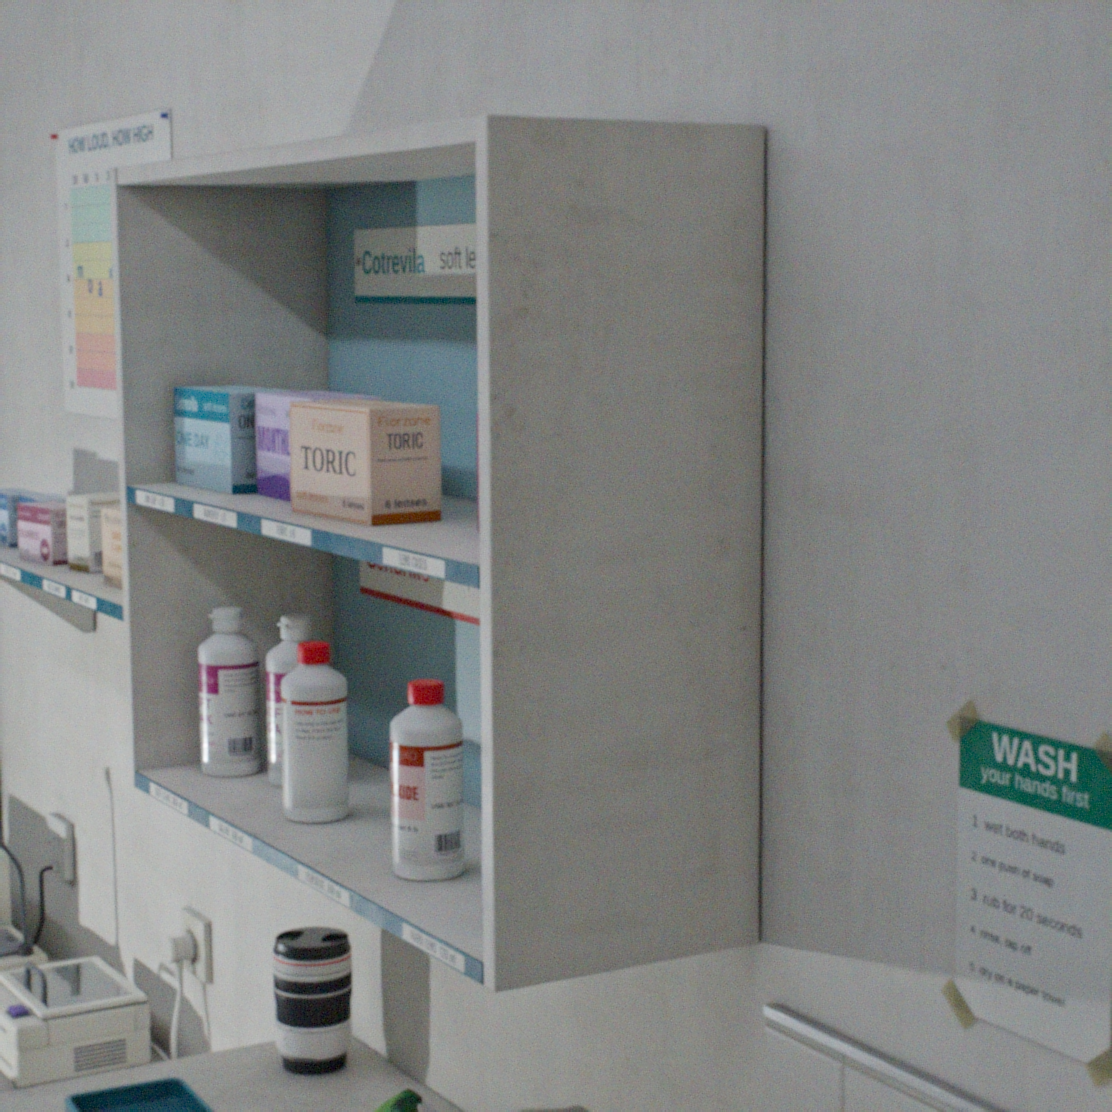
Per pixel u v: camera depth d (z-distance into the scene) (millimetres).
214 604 2311
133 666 2273
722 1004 1794
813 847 1671
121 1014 2869
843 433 1604
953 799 1526
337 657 2378
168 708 2298
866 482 1585
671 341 1635
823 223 1608
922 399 1525
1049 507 1424
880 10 1537
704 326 1648
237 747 2247
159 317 2247
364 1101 2242
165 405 2261
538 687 1609
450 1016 2228
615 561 1631
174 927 2923
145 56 2791
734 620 1691
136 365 2241
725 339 1659
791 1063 1700
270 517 1932
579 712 1629
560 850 1634
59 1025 2828
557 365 1588
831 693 1638
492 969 1619
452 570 1631
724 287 1653
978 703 1496
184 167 2048
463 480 2097
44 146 3170
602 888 1656
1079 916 1423
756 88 1668
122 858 3090
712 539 1673
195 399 2197
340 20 2290
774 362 1672
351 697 2354
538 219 1567
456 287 2081
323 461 1914
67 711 3263
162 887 2954
